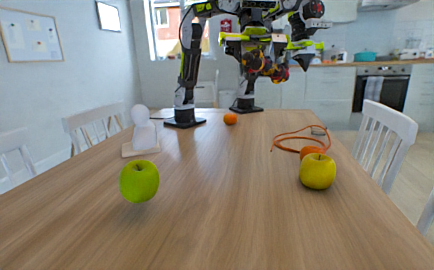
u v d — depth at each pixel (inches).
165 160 27.11
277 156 27.00
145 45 155.71
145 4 149.11
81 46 110.31
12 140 30.63
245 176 22.78
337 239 14.65
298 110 48.70
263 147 29.81
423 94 111.81
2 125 77.44
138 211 18.14
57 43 97.01
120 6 139.53
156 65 158.47
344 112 122.65
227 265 13.13
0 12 75.78
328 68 117.72
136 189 16.27
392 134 118.94
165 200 19.42
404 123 28.83
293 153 27.64
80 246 14.91
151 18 156.13
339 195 19.16
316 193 19.56
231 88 153.59
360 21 128.61
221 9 28.44
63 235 15.92
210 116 46.62
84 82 112.68
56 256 14.21
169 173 23.98
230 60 148.30
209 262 13.37
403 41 127.83
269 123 40.22
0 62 76.43
